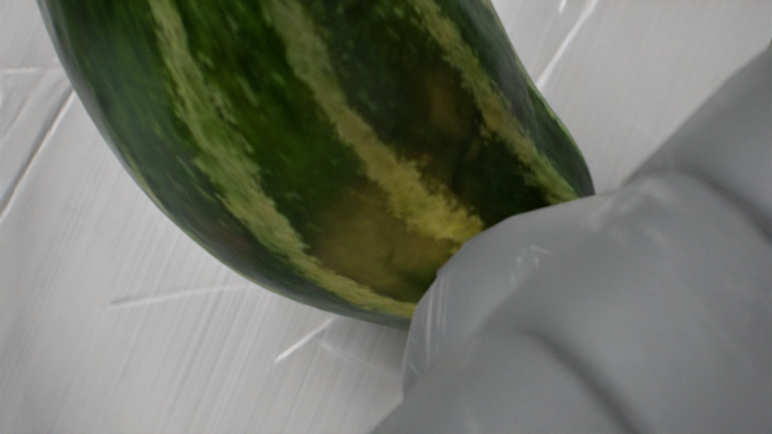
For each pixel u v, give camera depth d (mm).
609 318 77
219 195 190
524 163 210
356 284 202
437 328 143
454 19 196
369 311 209
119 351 234
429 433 76
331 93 185
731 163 80
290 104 184
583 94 238
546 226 145
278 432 234
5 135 236
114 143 191
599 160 238
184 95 181
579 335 77
